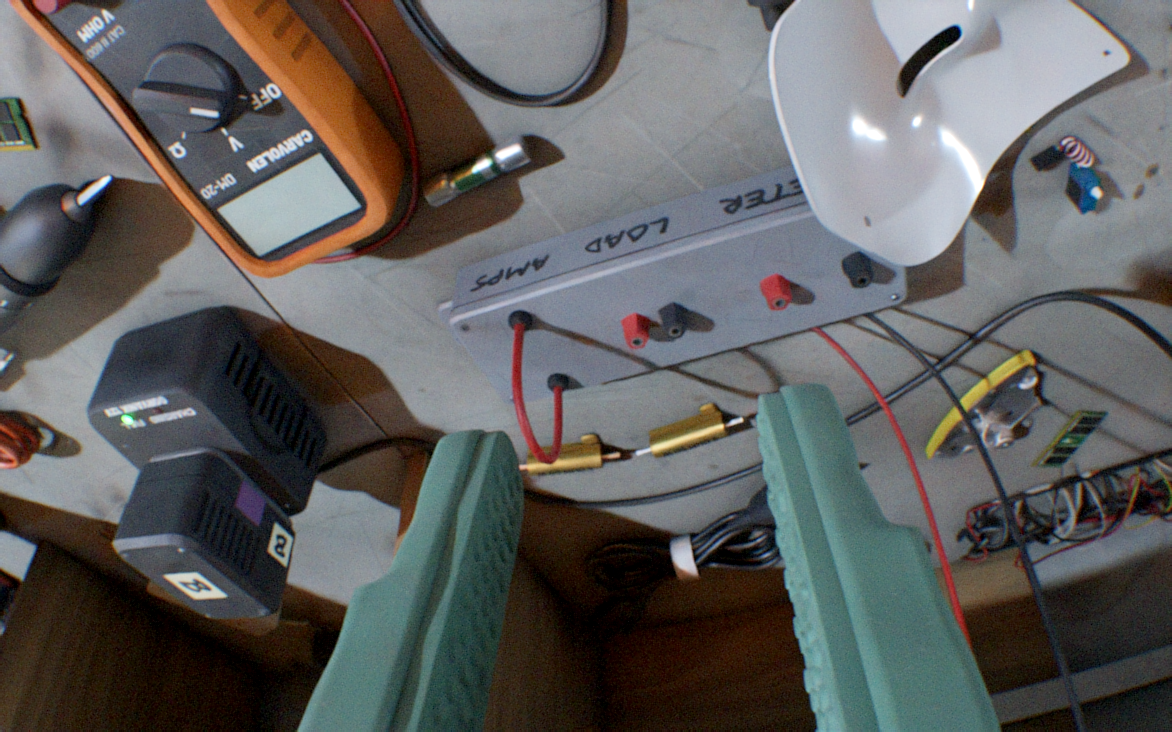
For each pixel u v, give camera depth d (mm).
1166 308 395
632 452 503
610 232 351
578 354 373
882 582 71
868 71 271
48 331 415
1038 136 313
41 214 300
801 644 81
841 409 470
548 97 305
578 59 297
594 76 303
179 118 263
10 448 461
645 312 351
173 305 400
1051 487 541
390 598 85
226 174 290
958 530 597
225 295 395
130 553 360
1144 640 527
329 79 279
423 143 327
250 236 314
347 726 69
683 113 316
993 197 342
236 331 397
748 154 331
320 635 748
